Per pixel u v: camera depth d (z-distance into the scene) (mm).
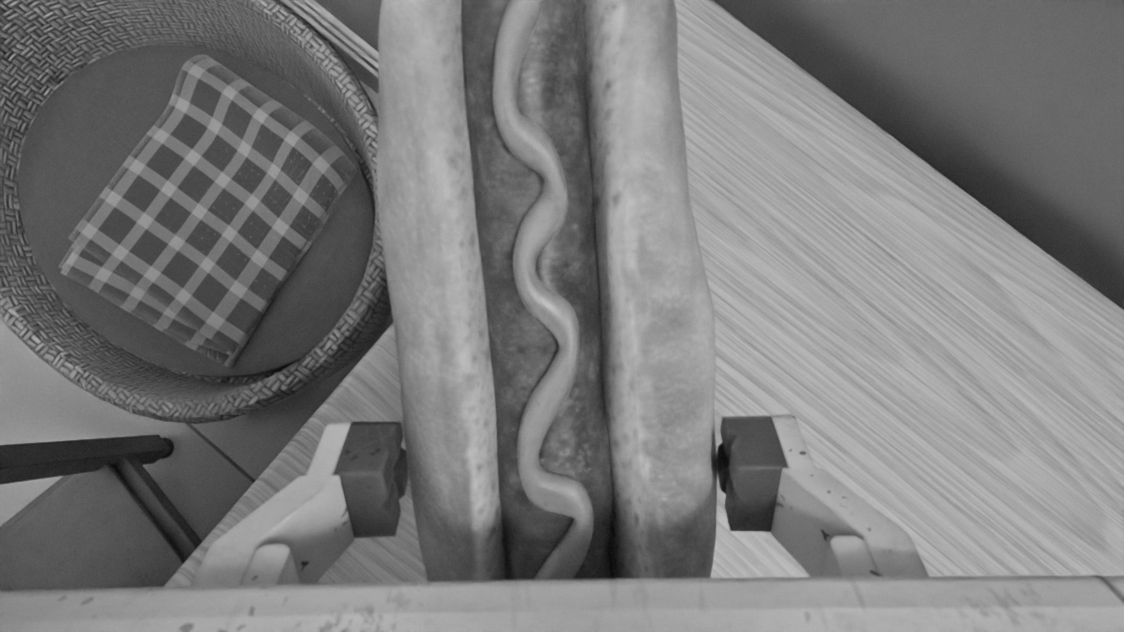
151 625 110
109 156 1029
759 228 329
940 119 341
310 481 145
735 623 109
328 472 147
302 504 140
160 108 1040
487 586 115
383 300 921
